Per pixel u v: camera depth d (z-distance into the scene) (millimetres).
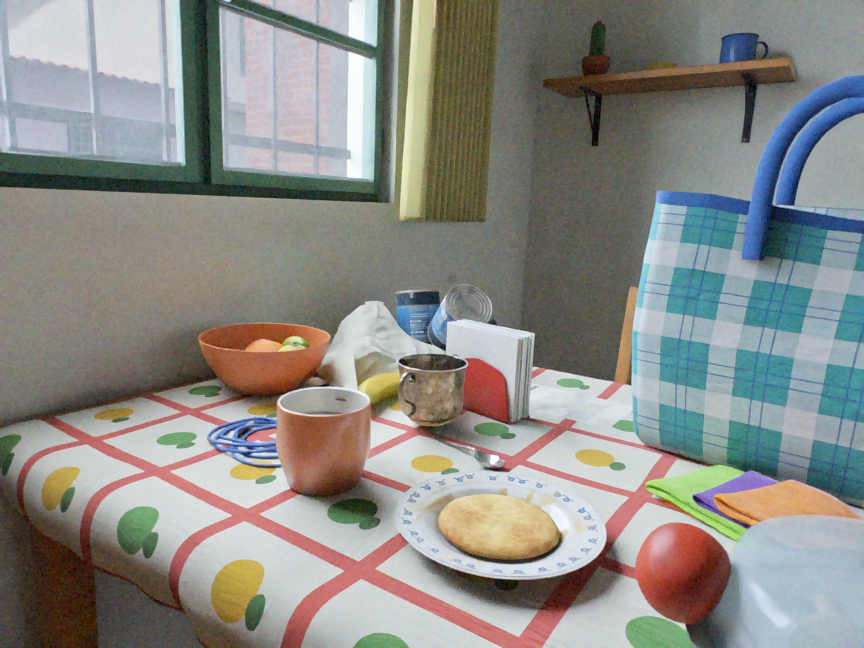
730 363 683
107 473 635
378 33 1342
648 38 1752
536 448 758
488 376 852
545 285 2039
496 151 1800
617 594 474
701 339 701
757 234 663
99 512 587
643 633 431
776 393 657
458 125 1472
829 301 637
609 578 495
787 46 1565
